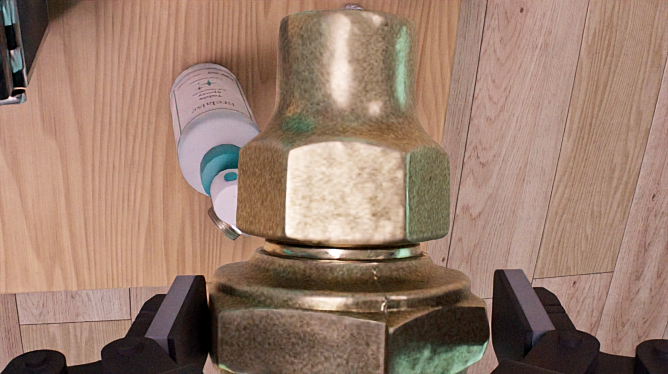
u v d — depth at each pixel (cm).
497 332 19.0
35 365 14.5
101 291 133.3
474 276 151.4
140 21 41.9
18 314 131.4
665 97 144.6
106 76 42.7
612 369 14.8
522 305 17.0
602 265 158.7
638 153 148.6
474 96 134.5
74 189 45.0
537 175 144.8
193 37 43.0
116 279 48.2
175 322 16.7
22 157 43.4
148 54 42.8
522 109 137.9
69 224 45.9
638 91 142.4
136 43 42.3
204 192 36.7
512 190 144.9
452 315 18.5
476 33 129.5
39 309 131.9
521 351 16.2
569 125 141.9
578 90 139.1
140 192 46.1
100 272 47.7
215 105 37.0
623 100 142.5
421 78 47.4
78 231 46.2
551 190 147.2
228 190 31.9
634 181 151.4
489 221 146.6
